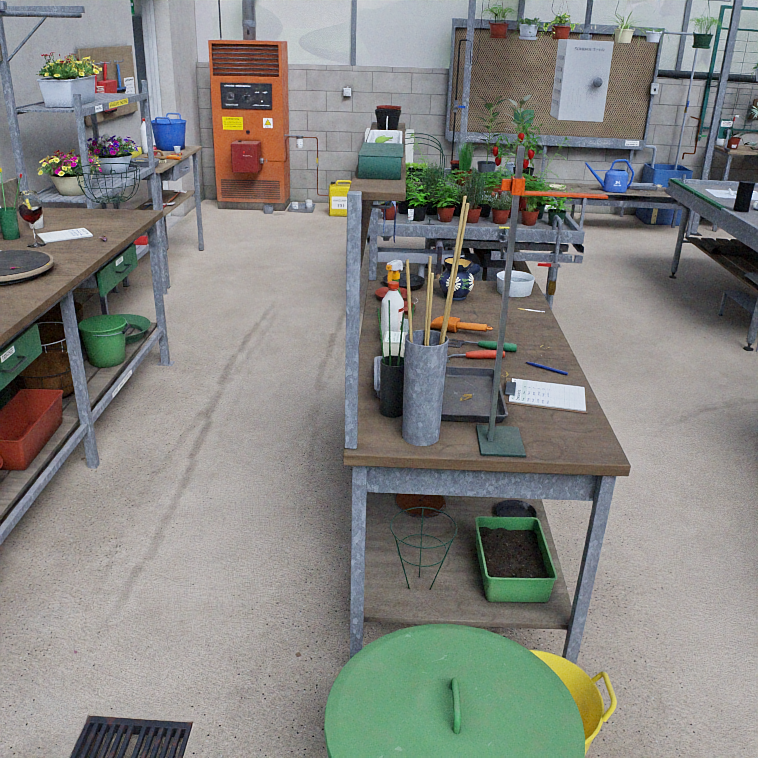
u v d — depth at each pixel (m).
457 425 1.910
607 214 7.811
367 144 1.801
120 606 2.380
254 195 7.430
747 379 4.114
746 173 7.577
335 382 3.933
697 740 1.968
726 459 3.320
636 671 2.190
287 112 7.360
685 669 2.199
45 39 4.172
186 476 3.081
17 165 3.616
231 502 2.924
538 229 4.037
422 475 1.857
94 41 4.854
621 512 2.932
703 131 7.411
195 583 2.493
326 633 2.305
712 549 2.728
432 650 1.504
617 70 7.098
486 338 2.452
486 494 1.876
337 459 3.238
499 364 1.734
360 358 2.276
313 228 6.885
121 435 3.369
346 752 1.288
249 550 2.660
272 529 2.776
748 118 7.335
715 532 2.824
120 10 5.271
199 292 5.177
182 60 6.854
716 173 7.590
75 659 2.170
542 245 4.259
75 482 3.014
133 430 3.413
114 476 3.064
